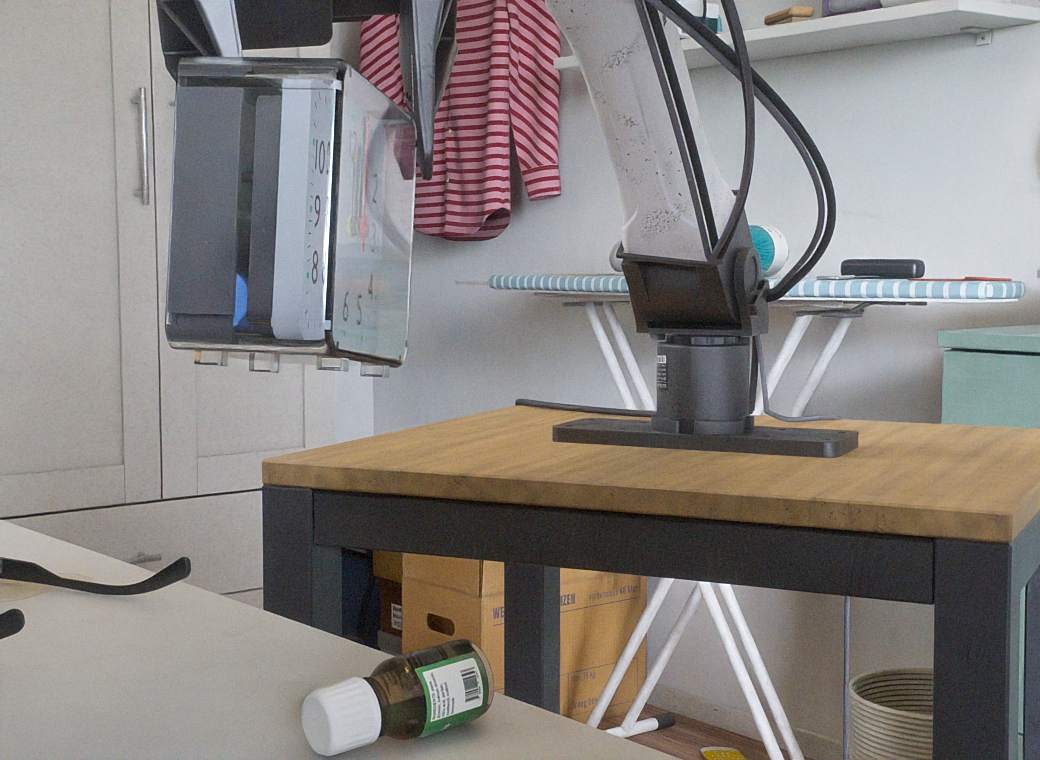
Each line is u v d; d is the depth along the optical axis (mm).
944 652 809
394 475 941
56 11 2690
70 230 2730
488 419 1210
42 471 2729
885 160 2636
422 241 3682
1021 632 1989
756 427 1069
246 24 560
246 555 2986
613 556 886
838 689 2781
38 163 2687
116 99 2759
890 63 2619
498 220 3261
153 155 2815
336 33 3744
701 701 3037
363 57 3487
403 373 3774
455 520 927
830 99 2719
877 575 822
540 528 904
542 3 3130
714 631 3009
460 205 3283
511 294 3433
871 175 2660
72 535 2764
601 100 921
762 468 942
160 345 2842
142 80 2787
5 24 2638
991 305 2494
